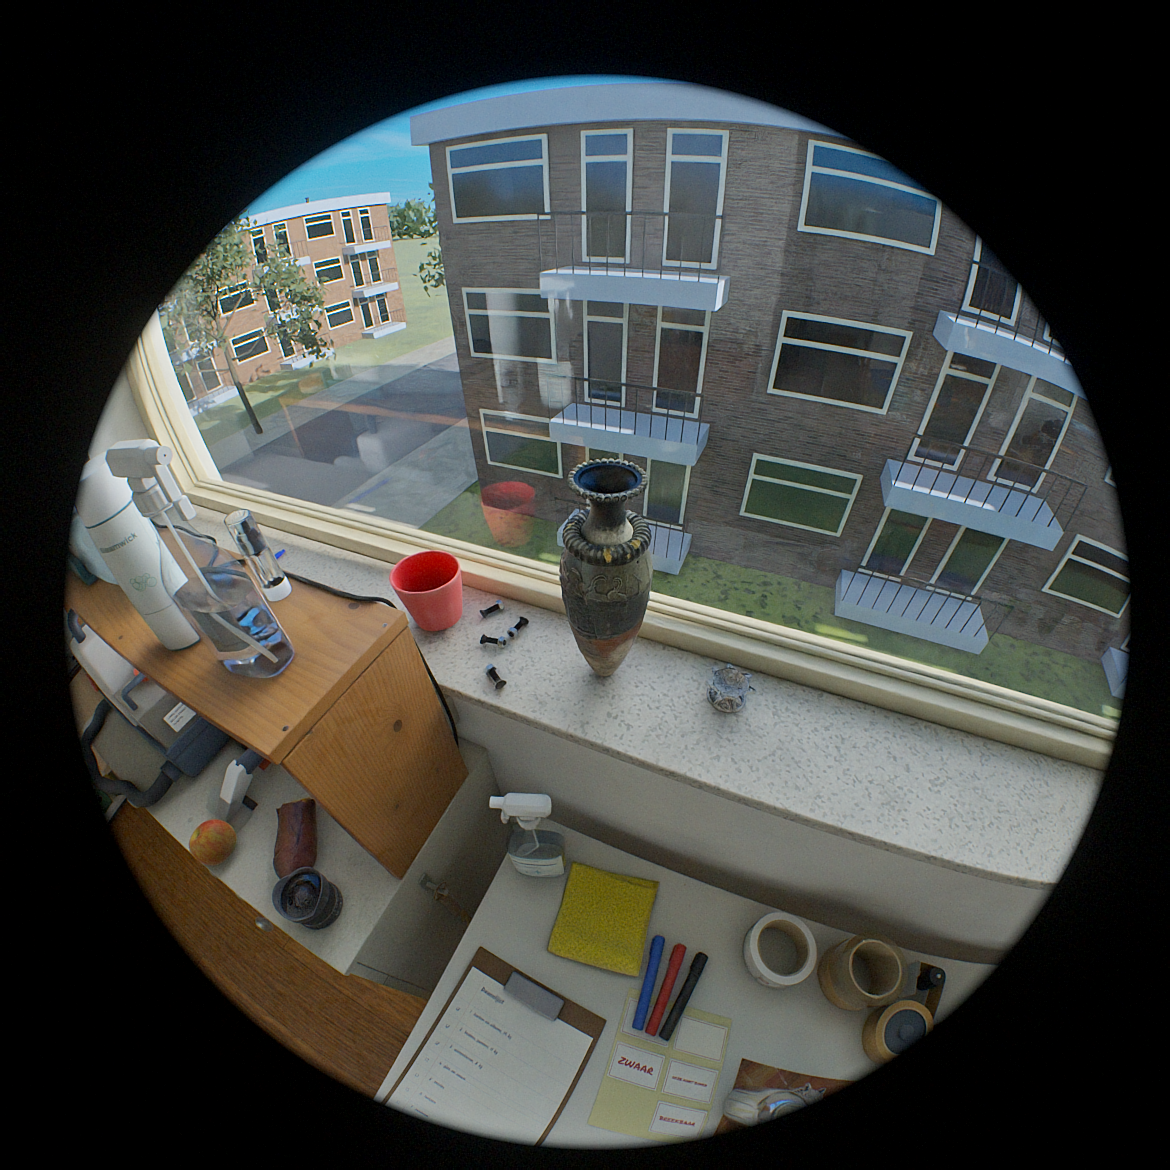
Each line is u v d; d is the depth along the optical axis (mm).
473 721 786
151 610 442
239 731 414
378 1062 1041
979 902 570
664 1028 595
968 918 609
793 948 680
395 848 634
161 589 440
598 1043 594
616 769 697
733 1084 546
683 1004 617
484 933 702
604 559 486
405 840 655
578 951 670
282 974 1184
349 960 584
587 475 493
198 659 478
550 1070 564
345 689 475
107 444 858
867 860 600
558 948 677
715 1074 556
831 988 605
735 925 710
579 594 521
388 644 523
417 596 671
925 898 612
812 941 647
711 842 738
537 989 636
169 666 470
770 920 673
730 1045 586
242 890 639
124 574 406
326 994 1161
